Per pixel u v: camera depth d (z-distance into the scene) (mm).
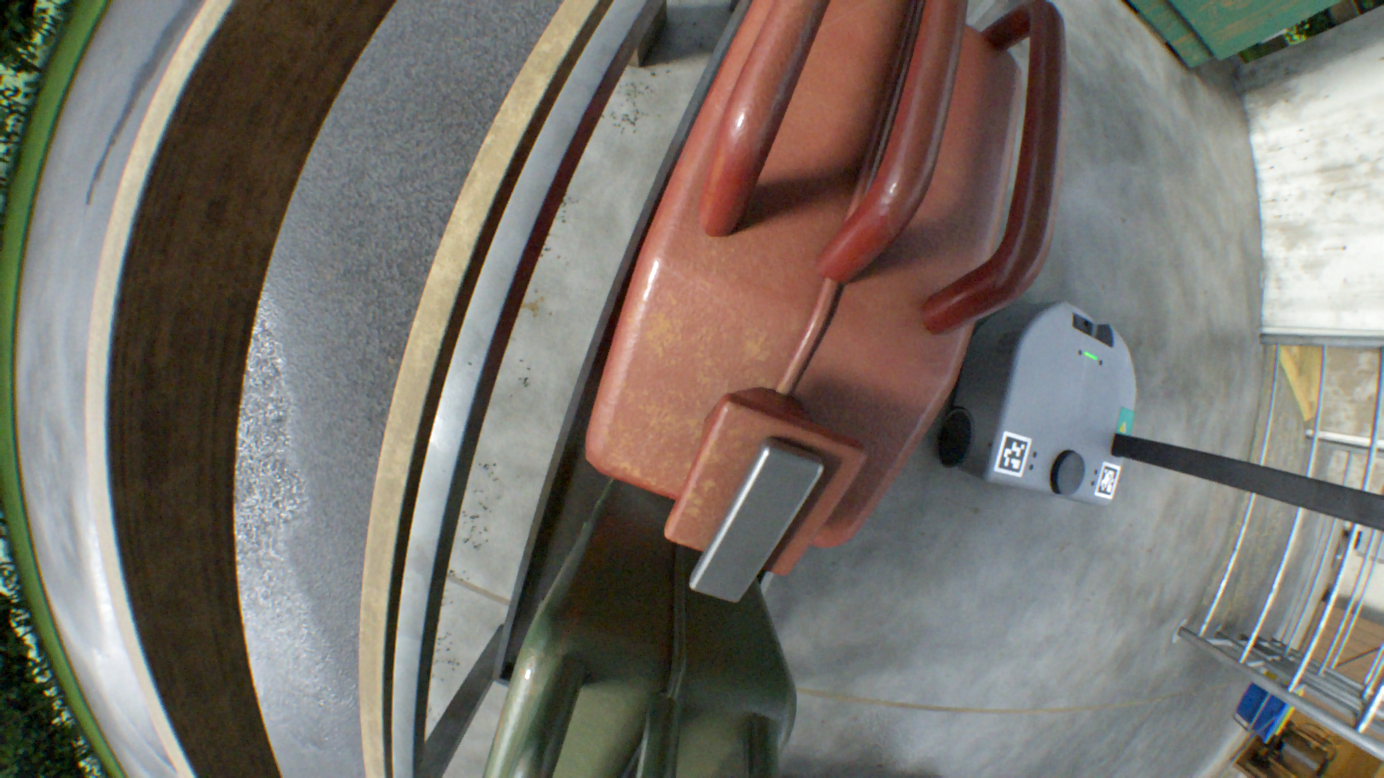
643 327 198
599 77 254
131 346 78
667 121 665
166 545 107
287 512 697
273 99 108
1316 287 482
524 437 704
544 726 162
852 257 162
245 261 134
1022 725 825
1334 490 140
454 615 729
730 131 128
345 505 701
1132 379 575
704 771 210
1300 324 568
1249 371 776
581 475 600
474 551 718
